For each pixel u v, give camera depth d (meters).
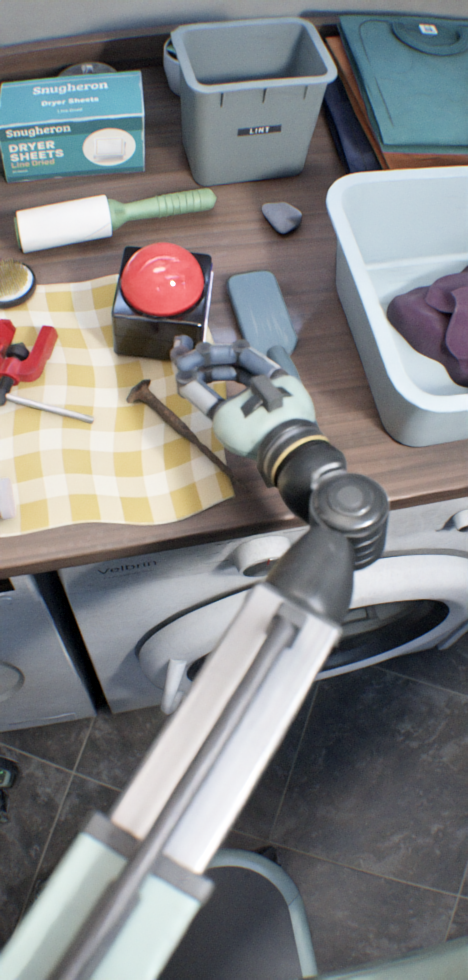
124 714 1.732
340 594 0.631
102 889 0.483
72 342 0.906
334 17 1.180
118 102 0.935
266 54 0.955
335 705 1.777
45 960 0.453
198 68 0.951
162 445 0.866
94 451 0.857
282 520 0.848
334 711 1.771
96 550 0.817
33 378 0.867
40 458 0.849
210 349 0.796
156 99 1.073
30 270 0.928
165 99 1.074
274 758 1.722
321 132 1.070
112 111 0.928
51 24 1.083
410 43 1.000
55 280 0.939
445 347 0.907
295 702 0.573
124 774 1.682
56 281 0.938
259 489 0.857
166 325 0.846
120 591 1.015
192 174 1.011
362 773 1.723
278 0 1.131
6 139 0.927
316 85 0.885
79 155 0.972
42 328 0.884
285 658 0.588
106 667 1.336
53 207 0.923
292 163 1.004
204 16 1.135
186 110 0.947
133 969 0.460
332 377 0.917
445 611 1.320
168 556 0.925
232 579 1.065
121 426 0.871
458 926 1.603
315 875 1.631
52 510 0.828
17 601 0.953
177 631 1.145
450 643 1.804
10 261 0.919
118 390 0.887
